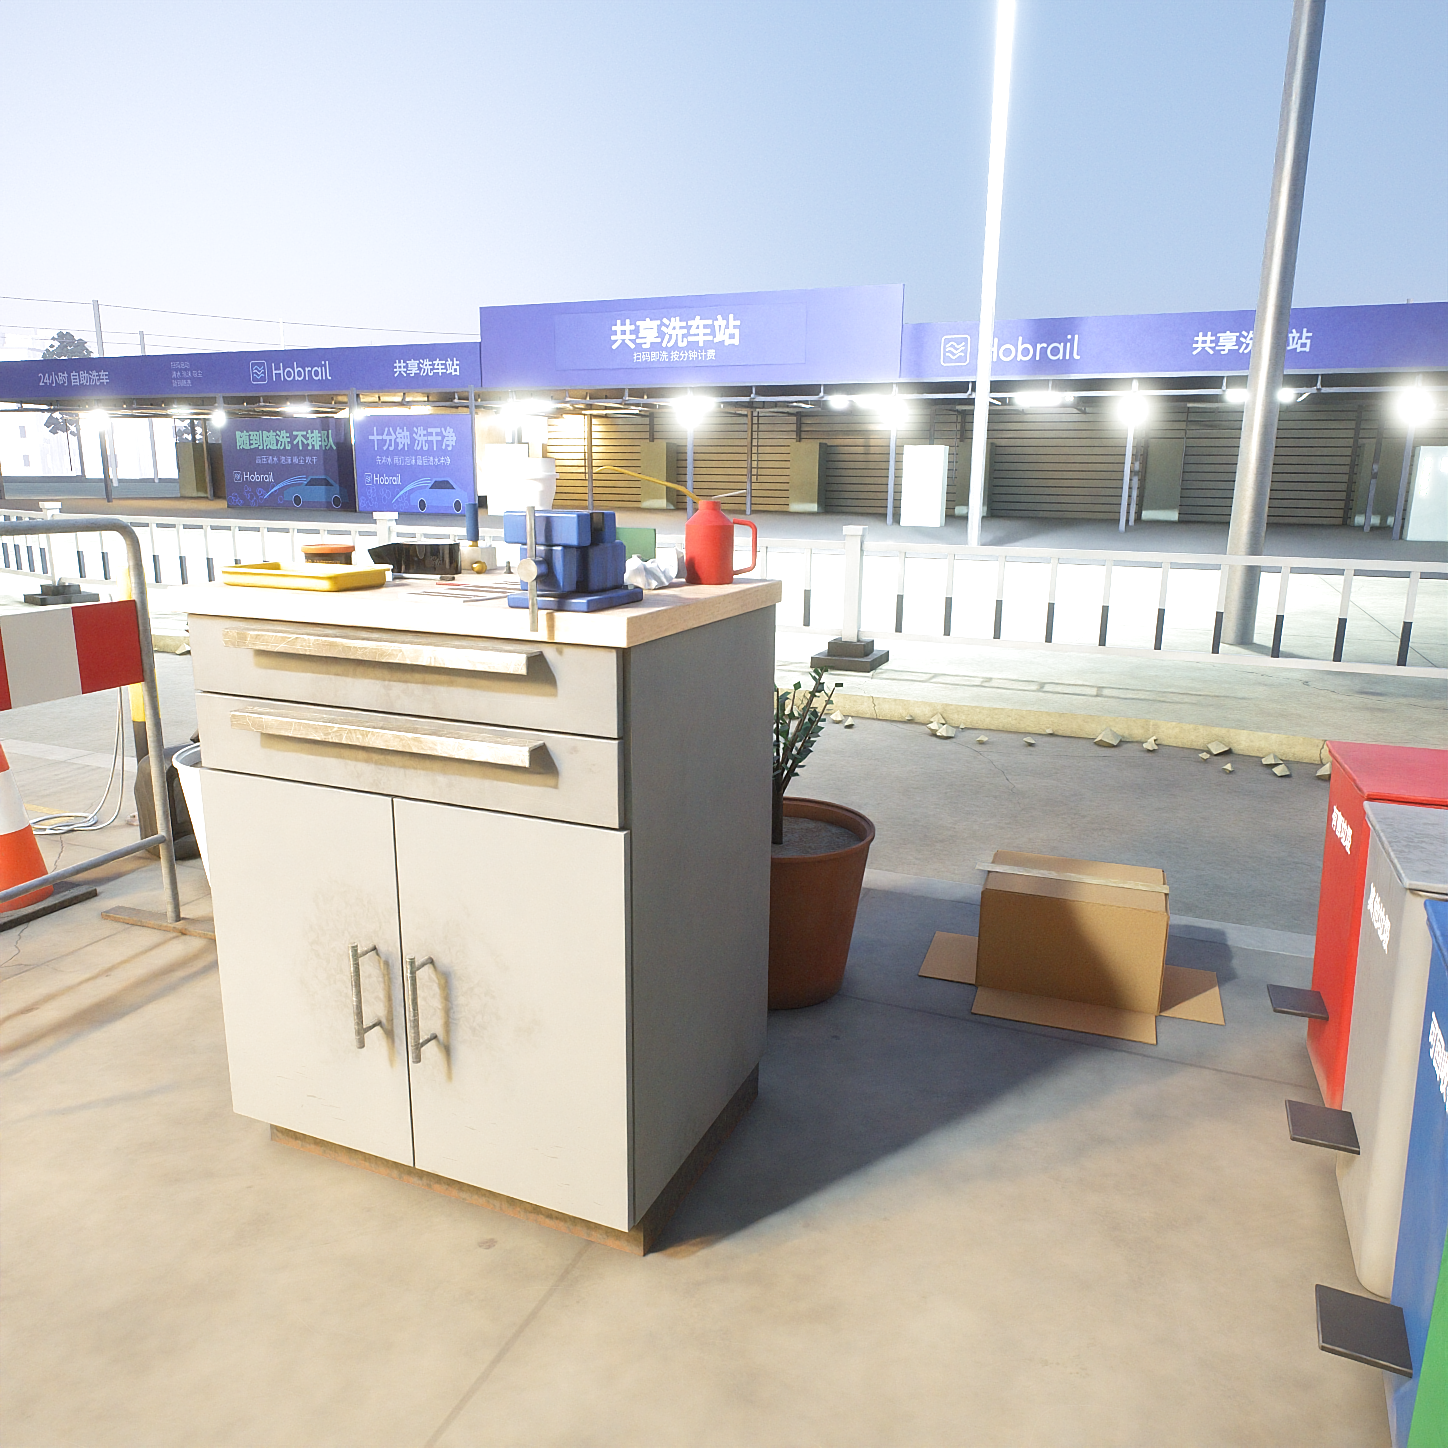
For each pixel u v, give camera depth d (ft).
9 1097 6.002
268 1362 4.243
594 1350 4.320
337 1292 4.608
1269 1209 5.206
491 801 4.410
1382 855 4.812
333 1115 5.147
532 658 4.194
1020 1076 6.337
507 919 4.502
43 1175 5.345
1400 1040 4.385
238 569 4.783
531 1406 4.058
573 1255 4.843
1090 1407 4.084
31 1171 5.374
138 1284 4.640
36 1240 4.896
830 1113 5.946
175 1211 5.098
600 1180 4.596
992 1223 5.085
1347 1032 5.754
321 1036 5.069
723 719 5.003
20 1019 6.849
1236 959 7.921
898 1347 4.354
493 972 4.589
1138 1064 6.483
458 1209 5.136
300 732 4.583
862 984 7.460
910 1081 6.270
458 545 5.506
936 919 8.571
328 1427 3.958
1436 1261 3.427
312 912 4.927
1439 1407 2.470
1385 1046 4.481
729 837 5.220
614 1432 3.952
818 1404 4.082
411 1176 5.299
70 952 7.802
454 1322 4.454
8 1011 6.947
